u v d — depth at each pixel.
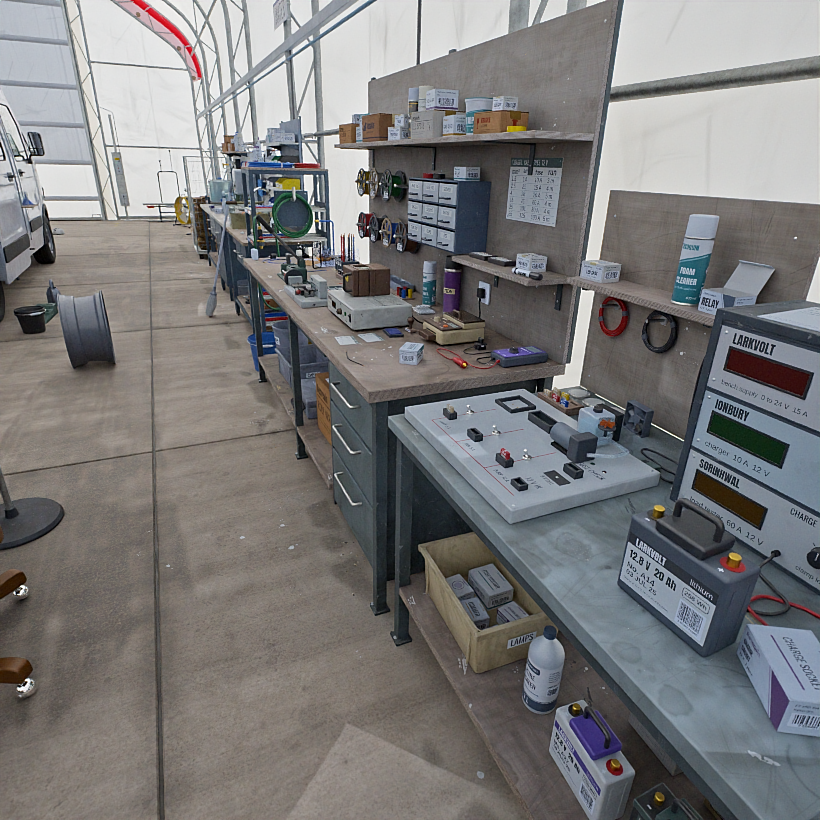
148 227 13.067
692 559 0.821
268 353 4.247
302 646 1.892
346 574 2.228
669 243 1.459
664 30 1.788
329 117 5.101
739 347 1.035
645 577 0.909
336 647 1.892
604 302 1.685
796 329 0.933
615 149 2.045
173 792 1.446
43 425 3.386
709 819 1.186
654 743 1.309
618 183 2.055
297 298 2.614
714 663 0.827
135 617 1.993
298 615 2.021
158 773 1.495
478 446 1.370
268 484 2.833
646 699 0.776
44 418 3.476
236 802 1.428
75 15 12.608
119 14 12.912
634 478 1.247
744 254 1.275
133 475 2.881
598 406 1.379
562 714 1.240
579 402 1.737
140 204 14.526
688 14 1.704
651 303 1.368
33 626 1.943
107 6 12.774
